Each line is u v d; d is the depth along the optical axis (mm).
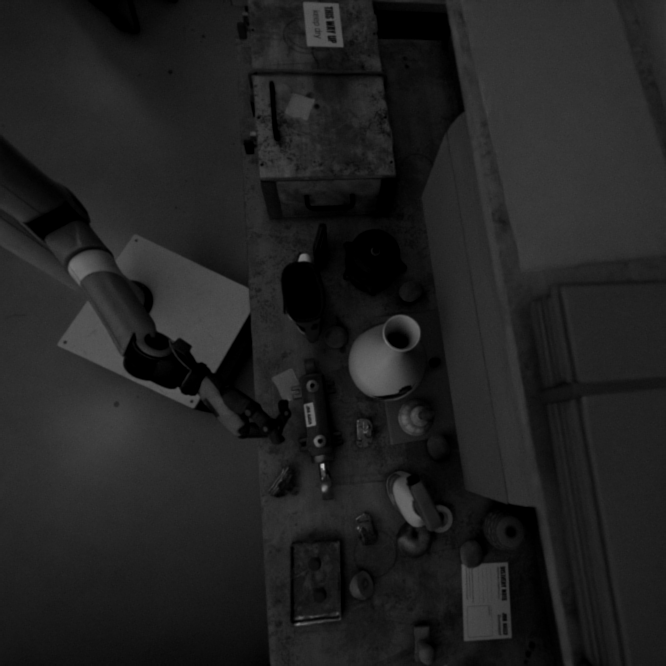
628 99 501
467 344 681
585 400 345
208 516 1691
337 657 878
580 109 488
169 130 2020
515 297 426
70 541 1607
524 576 963
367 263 953
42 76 1989
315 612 887
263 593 1660
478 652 917
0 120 1917
